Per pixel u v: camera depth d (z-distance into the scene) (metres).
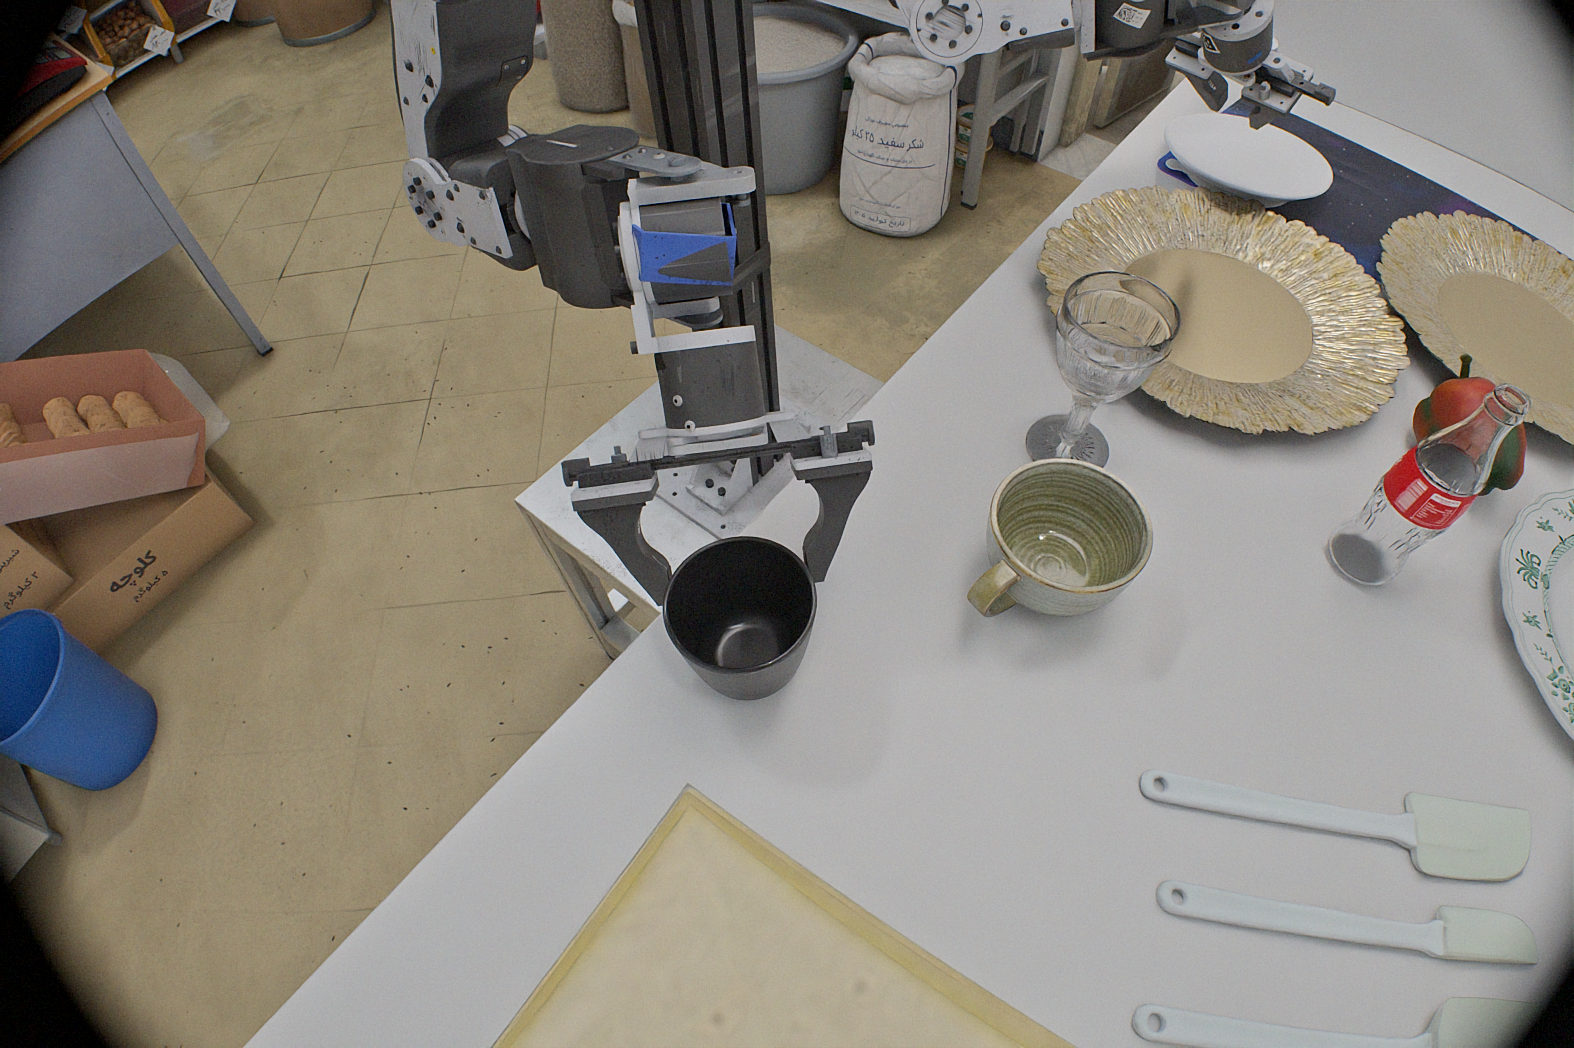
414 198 0.505
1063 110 2.154
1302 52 0.898
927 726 0.466
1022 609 0.510
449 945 0.397
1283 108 0.600
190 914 1.081
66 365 1.318
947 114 1.767
